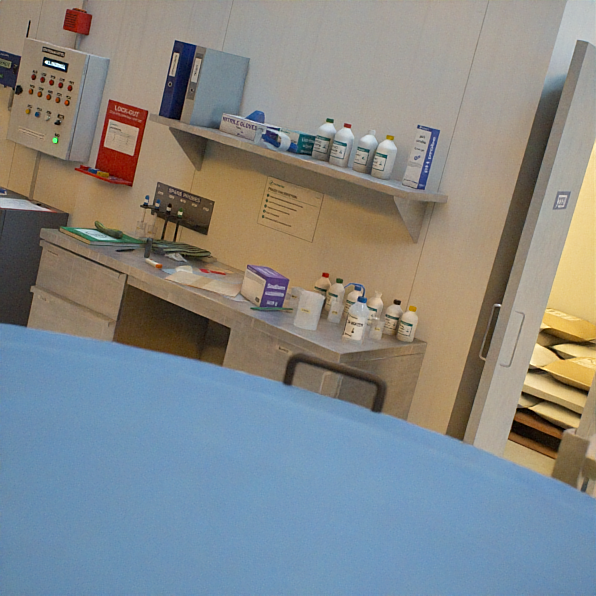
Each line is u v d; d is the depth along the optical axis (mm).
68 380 1256
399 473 1224
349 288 4402
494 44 4017
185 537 970
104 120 5183
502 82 4001
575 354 6937
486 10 4032
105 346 1385
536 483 1269
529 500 1284
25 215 5079
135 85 5063
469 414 4285
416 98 4209
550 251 4121
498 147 4015
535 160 4050
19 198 5356
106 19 5163
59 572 843
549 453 6294
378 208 4316
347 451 1253
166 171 4961
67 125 5112
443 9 4135
